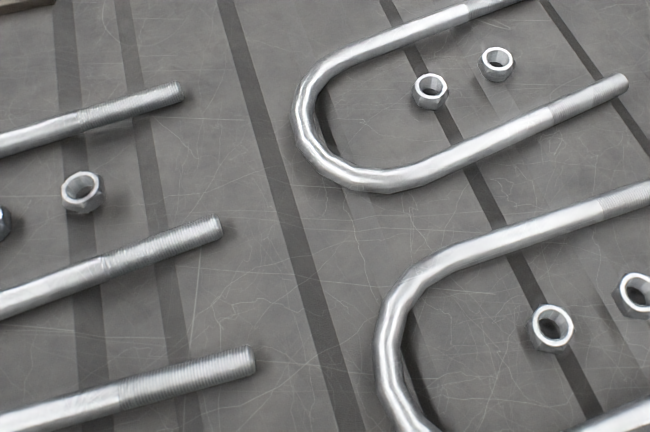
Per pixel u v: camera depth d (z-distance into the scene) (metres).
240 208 0.364
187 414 0.303
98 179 0.361
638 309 0.322
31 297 0.319
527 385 0.311
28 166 0.377
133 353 0.322
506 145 0.384
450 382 0.311
